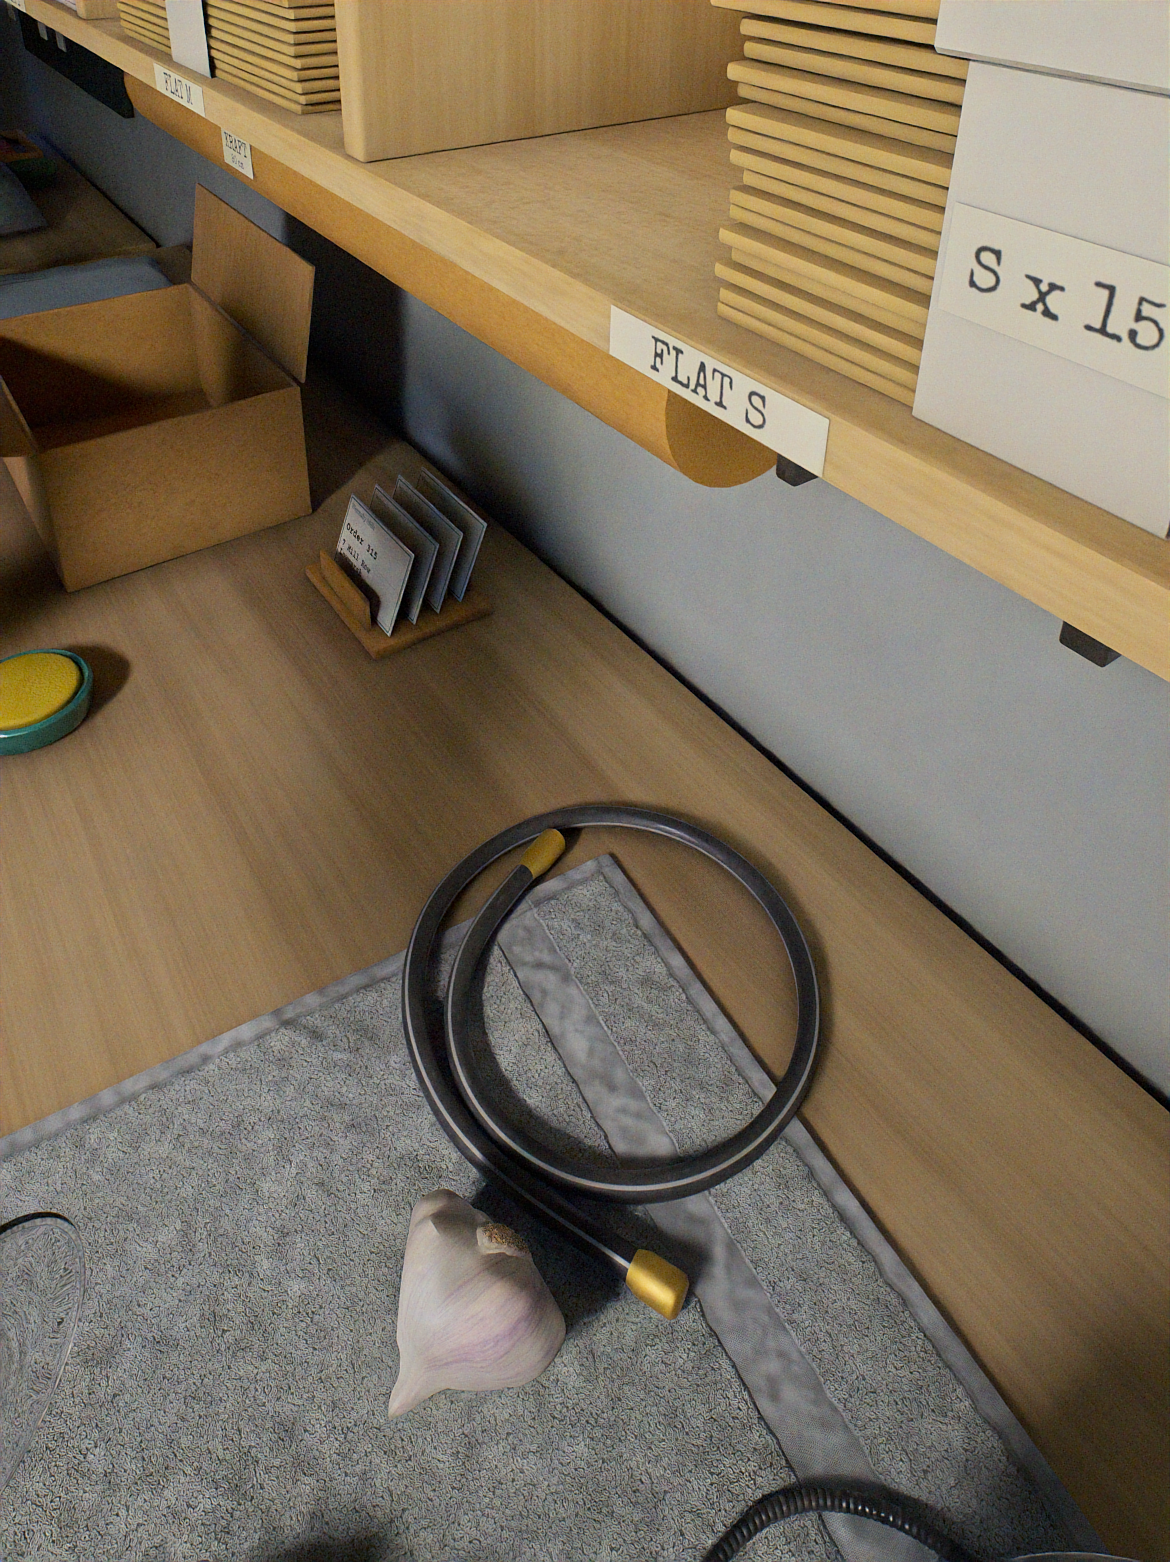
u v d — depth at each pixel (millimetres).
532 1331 398
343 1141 497
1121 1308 449
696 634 772
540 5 388
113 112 1786
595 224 317
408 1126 503
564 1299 445
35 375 1054
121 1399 414
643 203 336
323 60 427
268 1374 421
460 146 390
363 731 729
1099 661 470
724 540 721
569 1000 559
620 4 407
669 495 760
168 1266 452
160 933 593
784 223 236
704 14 432
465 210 326
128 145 1756
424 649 804
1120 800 518
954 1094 524
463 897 617
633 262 289
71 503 829
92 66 1762
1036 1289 454
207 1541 380
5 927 595
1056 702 535
